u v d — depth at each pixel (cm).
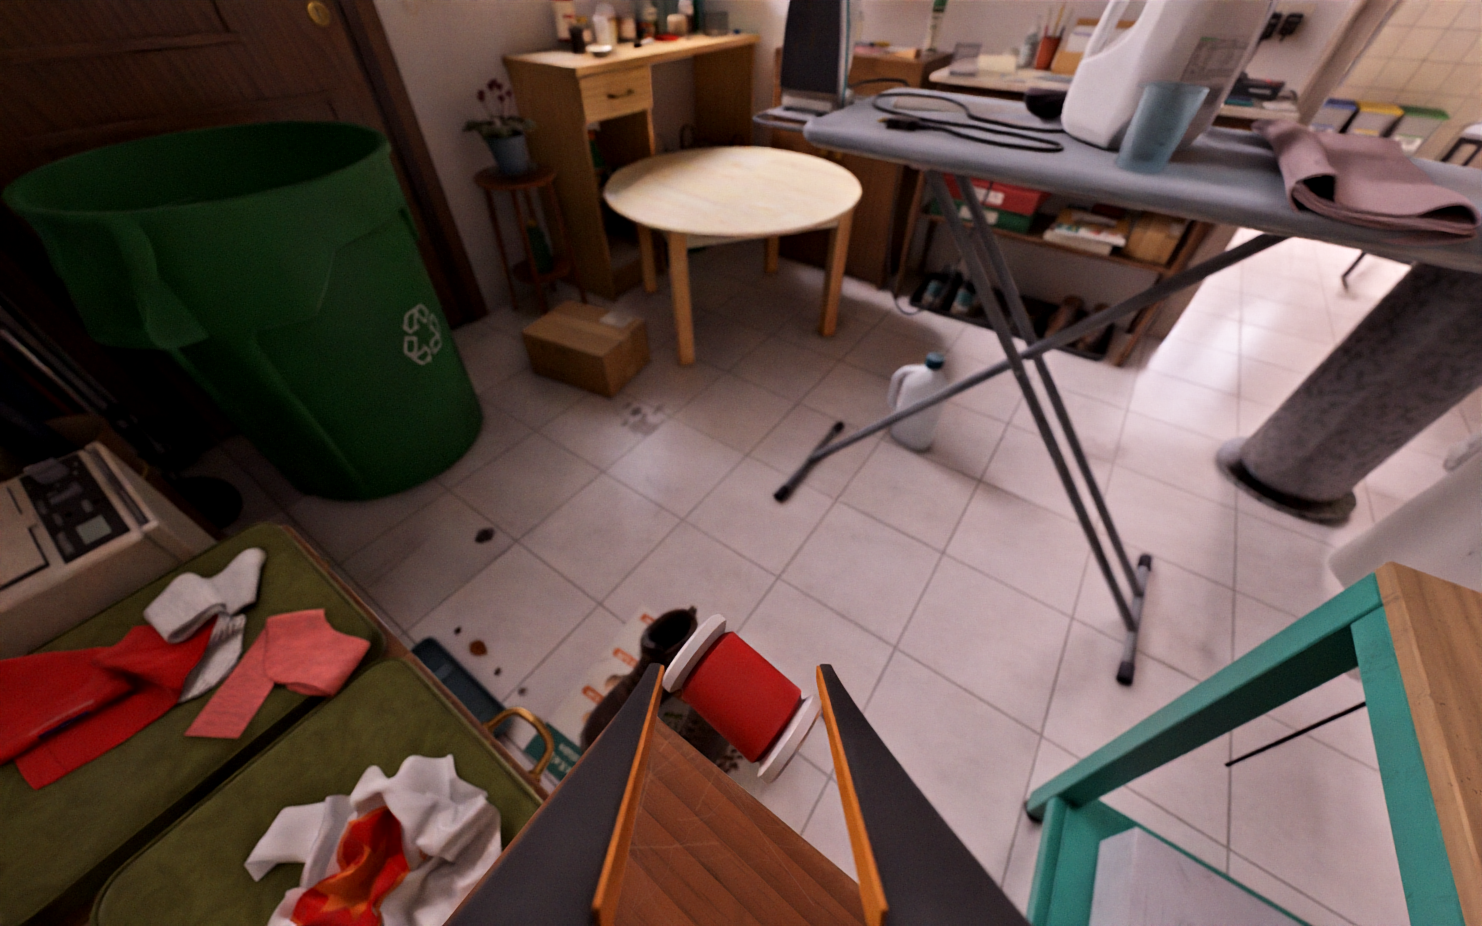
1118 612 119.5
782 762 14.2
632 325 176.3
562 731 100.9
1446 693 34.1
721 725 15.1
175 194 122.2
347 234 104.9
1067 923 70.3
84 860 50.5
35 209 85.1
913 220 200.6
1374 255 231.0
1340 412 125.9
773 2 216.3
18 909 47.9
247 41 129.8
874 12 198.1
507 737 100.3
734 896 18.8
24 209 85.2
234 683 62.2
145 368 136.7
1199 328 208.7
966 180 92.4
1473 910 27.0
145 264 88.2
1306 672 47.3
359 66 149.1
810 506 141.8
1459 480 93.3
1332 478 133.2
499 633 115.3
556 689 106.7
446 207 183.8
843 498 143.8
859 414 169.7
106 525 73.9
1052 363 190.8
